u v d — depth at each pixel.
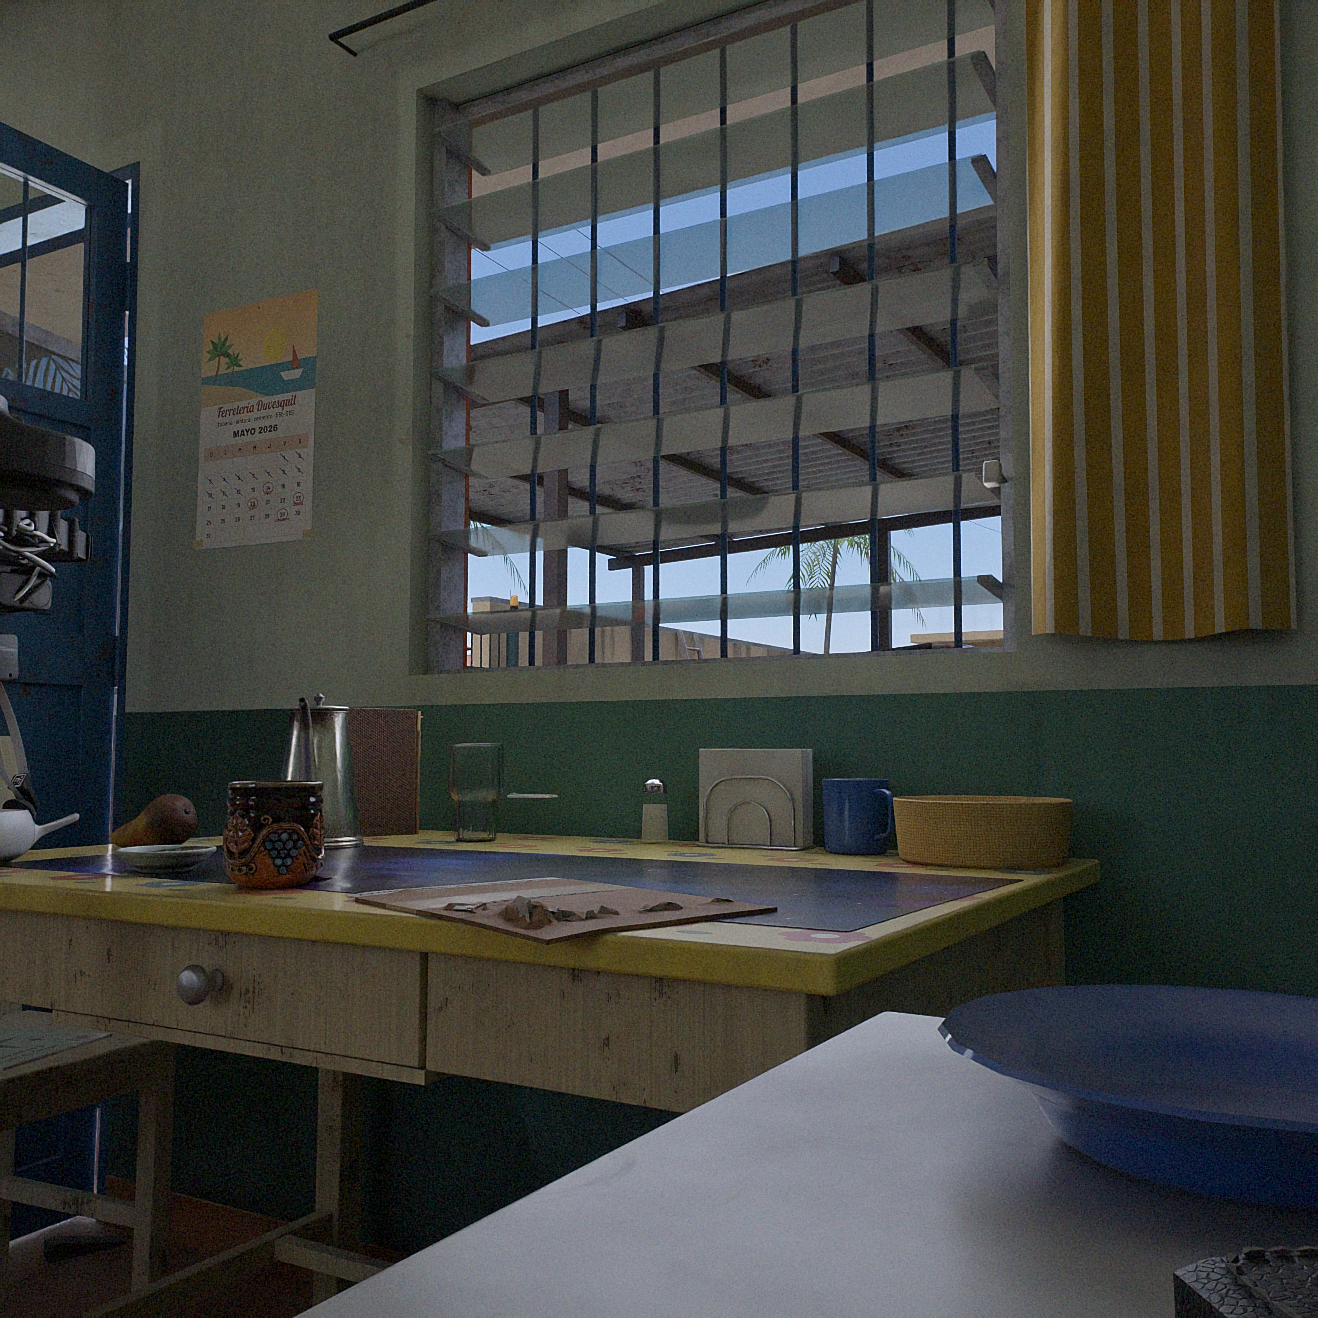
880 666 1.627
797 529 1.885
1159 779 1.445
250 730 2.222
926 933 0.903
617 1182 0.212
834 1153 0.228
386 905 0.979
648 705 1.803
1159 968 1.432
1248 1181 0.199
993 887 1.129
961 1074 0.284
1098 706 1.484
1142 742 1.457
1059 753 1.504
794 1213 0.198
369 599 2.097
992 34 2.910
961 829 1.323
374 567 2.096
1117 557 1.442
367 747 1.813
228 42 2.367
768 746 1.701
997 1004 0.271
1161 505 1.437
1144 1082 0.261
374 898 1.014
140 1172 1.841
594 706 1.851
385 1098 2.008
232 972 1.077
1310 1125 0.181
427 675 2.021
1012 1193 0.208
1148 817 1.448
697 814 1.751
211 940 1.093
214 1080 2.210
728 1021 0.839
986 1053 0.230
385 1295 0.169
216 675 2.277
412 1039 0.971
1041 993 0.281
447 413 2.110
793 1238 0.188
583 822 1.848
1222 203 1.371
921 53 2.986
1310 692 1.373
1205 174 1.399
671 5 1.878
